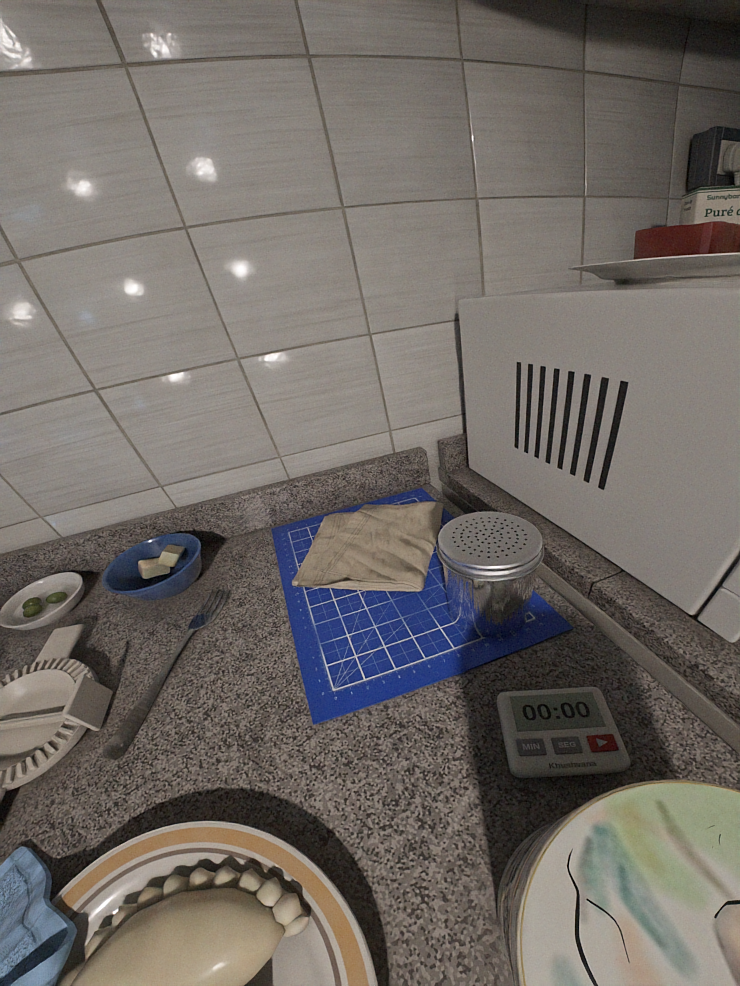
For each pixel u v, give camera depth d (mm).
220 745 242
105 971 119
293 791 209
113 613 384
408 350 435
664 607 272
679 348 188
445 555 252
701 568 226
